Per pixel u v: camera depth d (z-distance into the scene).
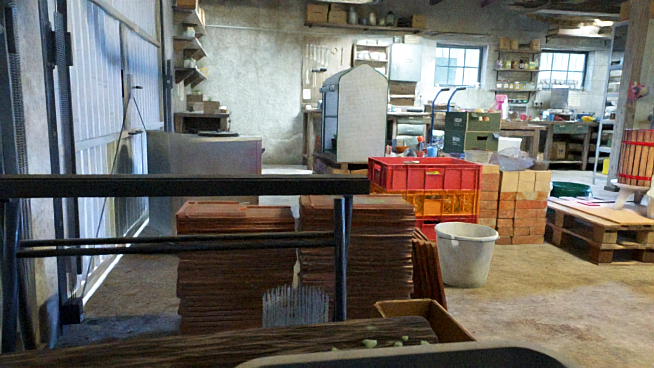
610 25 8.068
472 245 2.422
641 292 2.532
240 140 3.005
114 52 2.865
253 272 1.742
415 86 7.610
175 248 0.983
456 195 3.091
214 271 1.719
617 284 2.636
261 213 1.842
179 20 5.068
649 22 5.492
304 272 1.730
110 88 2.795
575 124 7.551
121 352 0.731
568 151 8.177
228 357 0.735
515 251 3.181
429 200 2.768
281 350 0.755
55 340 1.826
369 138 3.165
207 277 1.716
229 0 6.874
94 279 2.349
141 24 3.647
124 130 3.040
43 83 1.713
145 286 2.394
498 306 2.279
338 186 1.048
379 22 7.110
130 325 1.979
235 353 0.741
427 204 2.770
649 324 2.153
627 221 2.910
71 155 1.859
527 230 3.337
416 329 0.825
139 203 3.546
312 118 6.747
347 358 0.596
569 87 7.761
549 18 7.382
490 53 7.754
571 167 8.180
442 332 1.263
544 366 0.625
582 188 3.885
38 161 1.666
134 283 2.429
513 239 3.332
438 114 5.585
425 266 1.860
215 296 1.739
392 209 1.722
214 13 6.865
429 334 0.814
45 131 1.726
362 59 7.227
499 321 2.118
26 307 1.045
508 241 3.322
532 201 3.309
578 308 2.293
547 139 7.547
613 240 2.914
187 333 1.743
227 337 0.771
